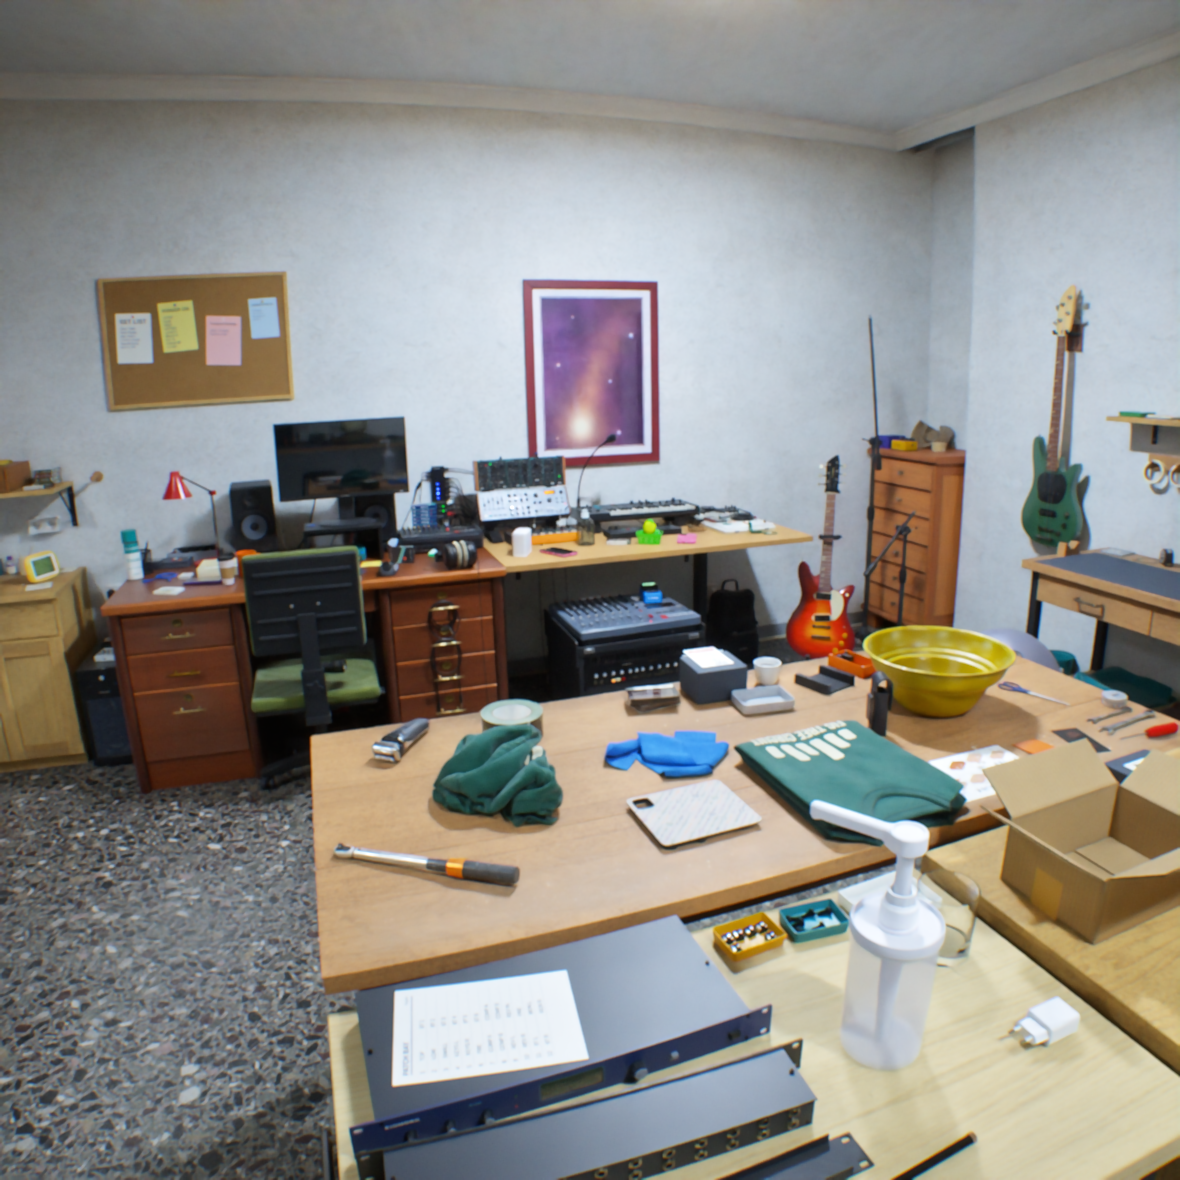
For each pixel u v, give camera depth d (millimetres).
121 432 3347
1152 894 999
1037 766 1187
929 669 1811
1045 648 2265
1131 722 1572
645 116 3811
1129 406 3173
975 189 3824
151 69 2973
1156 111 2866
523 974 963
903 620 4463
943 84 3417
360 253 3535
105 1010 1830
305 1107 1586
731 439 4333
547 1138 727
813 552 4652
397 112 3454
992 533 4005
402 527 3625
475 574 3171
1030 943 1015
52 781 2987
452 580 3145
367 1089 828
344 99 3358
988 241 3796
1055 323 3408
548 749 1585
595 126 3757
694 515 4025
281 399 3551
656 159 3889
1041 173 3432
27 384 3176
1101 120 3099
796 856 1200
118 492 3391
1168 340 2965
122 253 3202
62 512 3325
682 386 4179
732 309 4185
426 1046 843
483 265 3726
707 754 1528
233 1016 1839
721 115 3904
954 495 4200
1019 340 3699
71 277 3152
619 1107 763
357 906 1096
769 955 1040
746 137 4017
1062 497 3435
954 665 1787
